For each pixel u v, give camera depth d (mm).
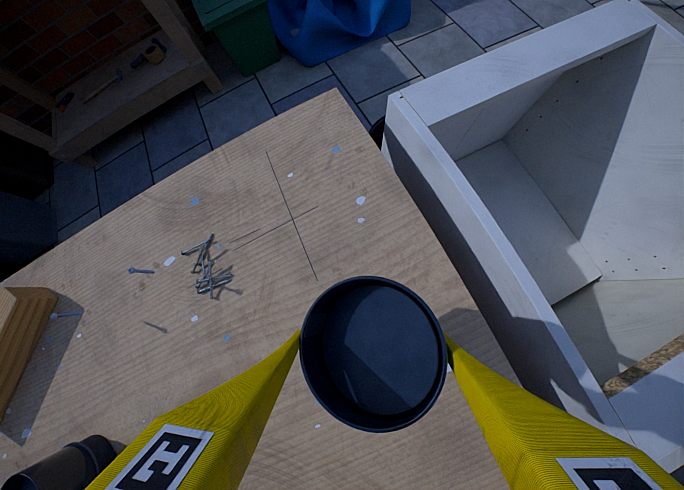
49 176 1297
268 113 1191
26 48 979
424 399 90
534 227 558
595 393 191
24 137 967
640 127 334
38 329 272
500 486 186
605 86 351
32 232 1090
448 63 1128
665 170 329
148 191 302
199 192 290
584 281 516
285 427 219
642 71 301
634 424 181
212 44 1386
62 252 301
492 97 269
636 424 181
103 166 1280
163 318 260
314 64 1209
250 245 265
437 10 1222
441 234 350
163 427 54
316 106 295
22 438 250
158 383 244
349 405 105
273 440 218
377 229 251
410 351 98
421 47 1172
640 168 359
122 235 292
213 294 258
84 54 1119
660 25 263
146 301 267
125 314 267
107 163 1281
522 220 566
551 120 466
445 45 1157
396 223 250
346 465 206
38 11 899
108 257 288
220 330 248
